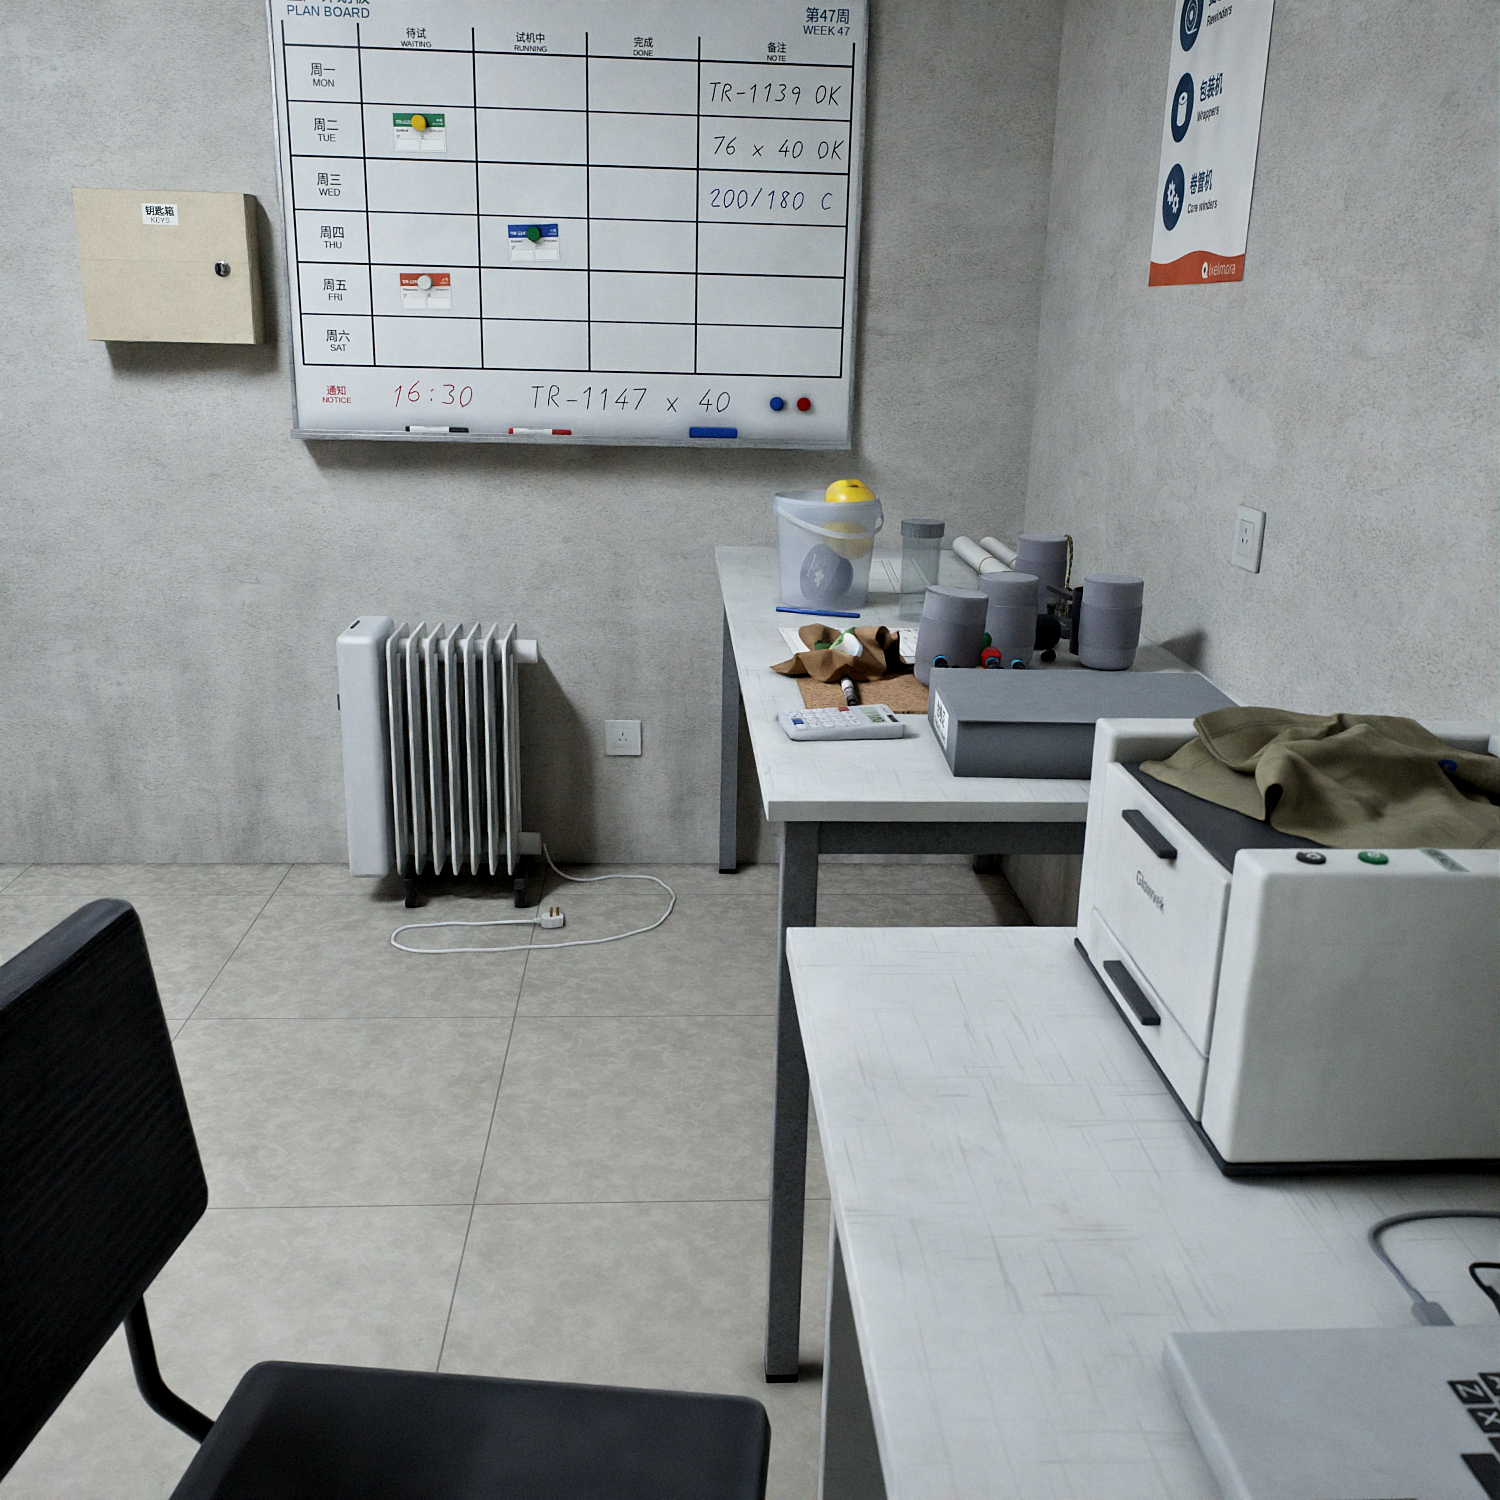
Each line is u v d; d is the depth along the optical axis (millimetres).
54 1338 903
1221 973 937
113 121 2959
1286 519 1917
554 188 3032
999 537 3326
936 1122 994
